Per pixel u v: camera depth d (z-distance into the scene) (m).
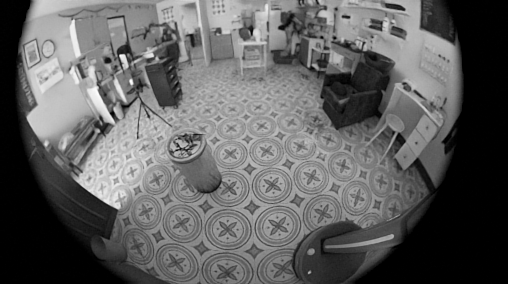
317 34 3.178
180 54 4.523
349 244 0.152
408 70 0.753
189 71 3.706
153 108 2.199
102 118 1.691
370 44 1.393
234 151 1.385
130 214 0.597
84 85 1.328
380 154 0.870
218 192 0.968
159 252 0.363
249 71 3.302
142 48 3.213
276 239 0.542
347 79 1.549
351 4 1.492
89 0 1.005
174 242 0.492
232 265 0.366
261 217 0.736
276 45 4.521
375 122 1.304
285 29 3.144
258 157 1.289
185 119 1.909
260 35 2.621
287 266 0.305
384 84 1.127
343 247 0.167
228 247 0.512
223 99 2.318
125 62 1.234
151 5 3.387
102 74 1.639
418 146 0.381
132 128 1.709
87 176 0.733
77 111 1.115
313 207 0.714
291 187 0.938
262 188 0.978
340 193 0.734
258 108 2.026
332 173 0.943
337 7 2.062
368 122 1.353
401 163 0.556
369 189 0.619
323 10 2.130
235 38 4.057
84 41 1.133
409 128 0.696
